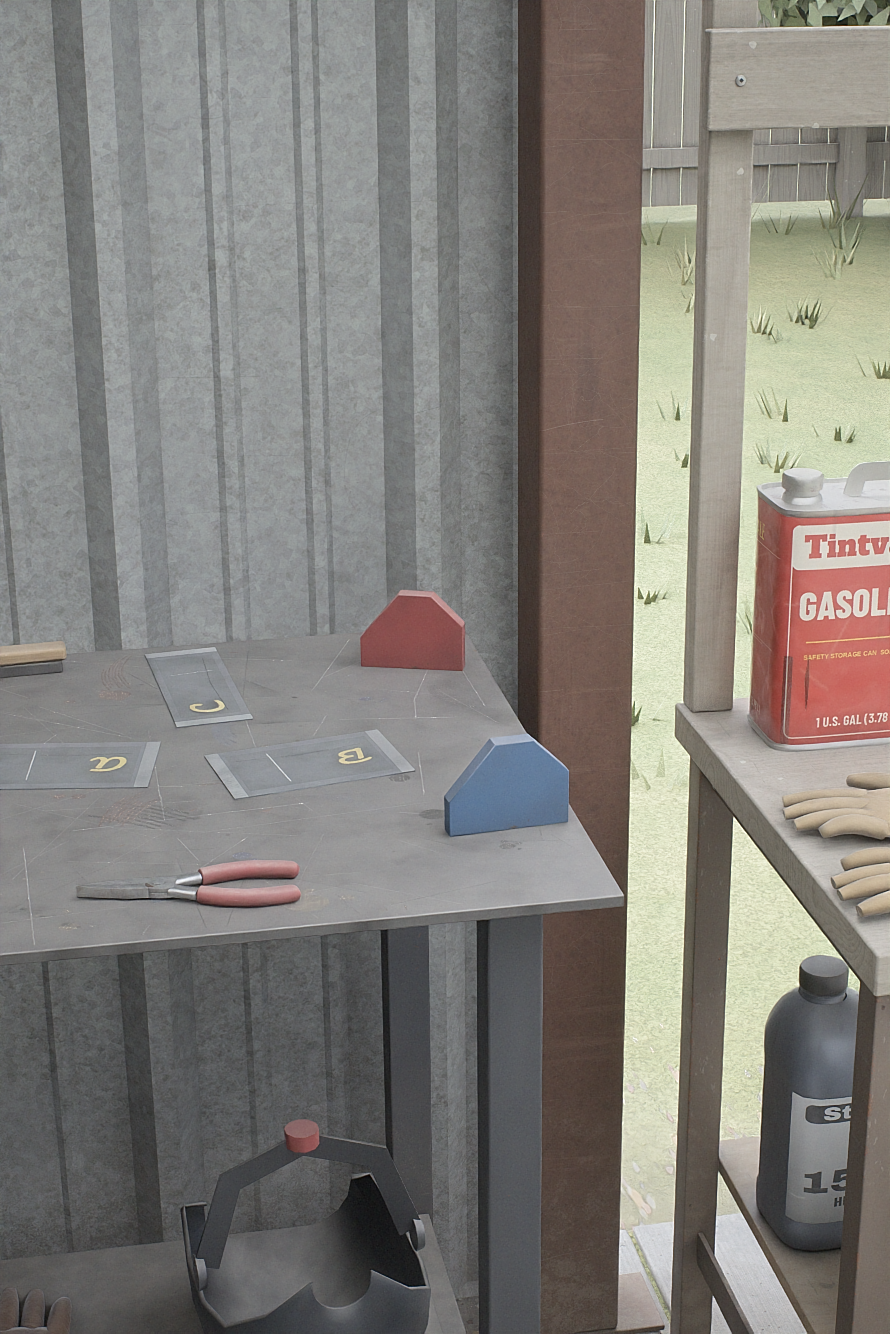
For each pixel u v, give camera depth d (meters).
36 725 1.934
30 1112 2.360
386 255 2.102
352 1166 2.461
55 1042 2.331
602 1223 2.389
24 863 1.663
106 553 2.138
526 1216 1.744
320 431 2.152
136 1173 2.408
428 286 2.096
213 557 2.181
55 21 1.972
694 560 2.110
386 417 2.161
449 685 2.018
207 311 2.094
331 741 1.887
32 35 1.976
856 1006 2.110
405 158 2.054
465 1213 2.510
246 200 2.065
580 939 2.258
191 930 1.554
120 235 2.024
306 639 2.144
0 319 2.055
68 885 1.626
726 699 2.160
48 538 2.142
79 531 2.146
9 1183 2.386
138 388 2.085
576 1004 2.285
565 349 2.035
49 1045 2.336
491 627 2.264
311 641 2.138
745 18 1.928
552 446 2.066
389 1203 1.991
